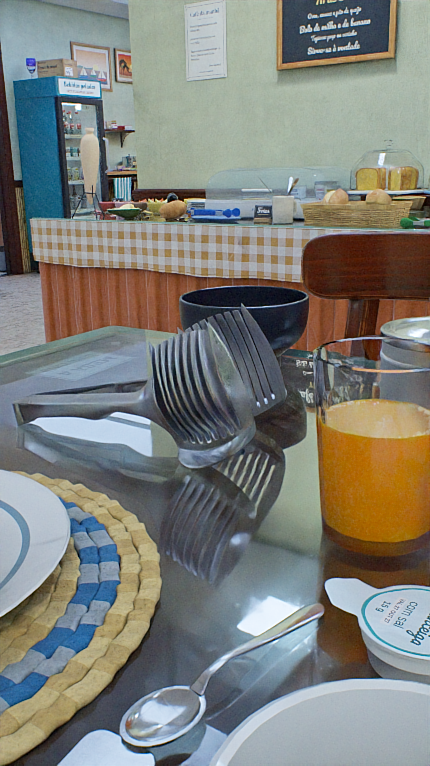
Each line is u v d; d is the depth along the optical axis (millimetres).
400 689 172
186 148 3424
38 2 6882
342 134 2974
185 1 3241
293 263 2380
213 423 462
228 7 3129
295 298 717
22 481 403
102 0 6917
